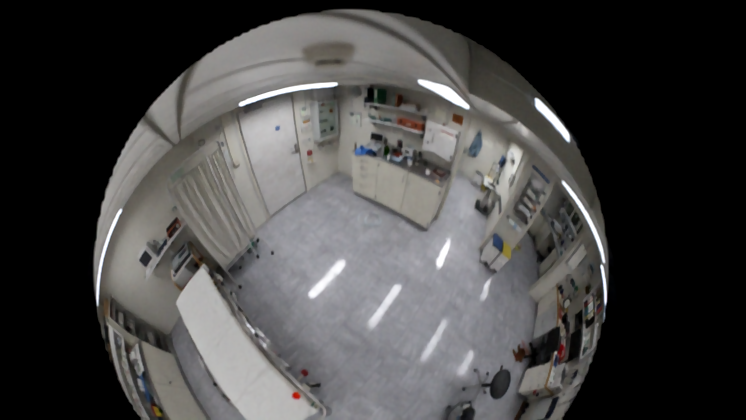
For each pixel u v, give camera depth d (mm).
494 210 2517
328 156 3001
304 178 2920
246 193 2133
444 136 1454
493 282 2154
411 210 2484
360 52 142
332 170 3362
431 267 2303
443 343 1773
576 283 733
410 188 2208
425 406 1388
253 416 834
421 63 153
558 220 1742
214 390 1343
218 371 996
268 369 1070
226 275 2256
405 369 1654
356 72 453
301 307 2038
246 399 910
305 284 2191
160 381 634
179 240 1456
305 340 1839
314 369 1672
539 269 2128
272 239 2577
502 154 2291
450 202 3097
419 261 2352
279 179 2490
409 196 2322
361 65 289
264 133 1680
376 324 1935
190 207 1079
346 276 2245
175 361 1294
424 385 1533
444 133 1419
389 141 2270
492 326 1801
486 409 1162
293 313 1998
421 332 1864
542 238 2213
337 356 1754
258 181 2182
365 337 1862
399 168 2074
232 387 944
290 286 2176
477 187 3639
